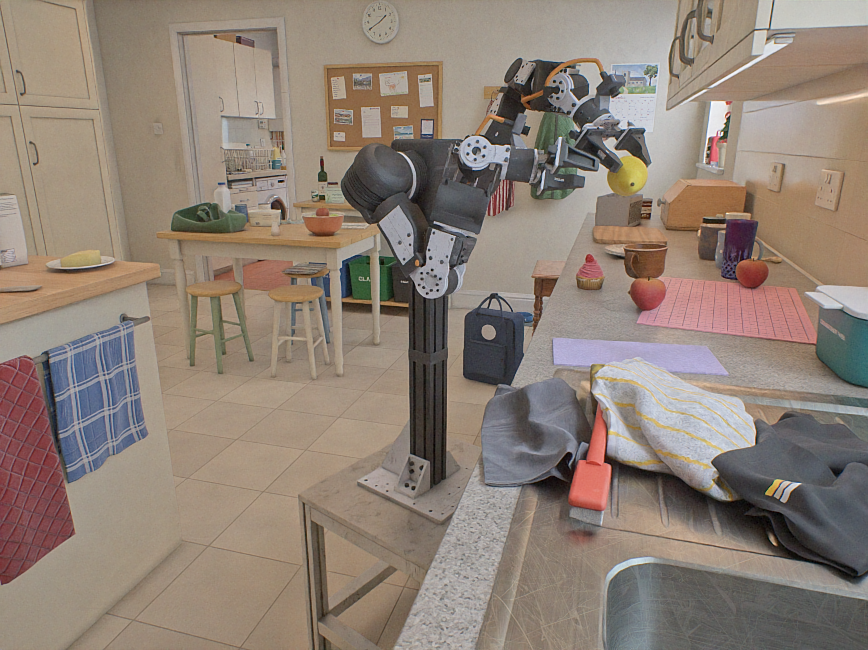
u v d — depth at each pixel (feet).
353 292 14.903
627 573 1.645
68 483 4.718
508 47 13.467
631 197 8.052
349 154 15.198
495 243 14.807
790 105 6.167
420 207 3.814
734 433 2.121
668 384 2.503
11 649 4.610
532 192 13.940
